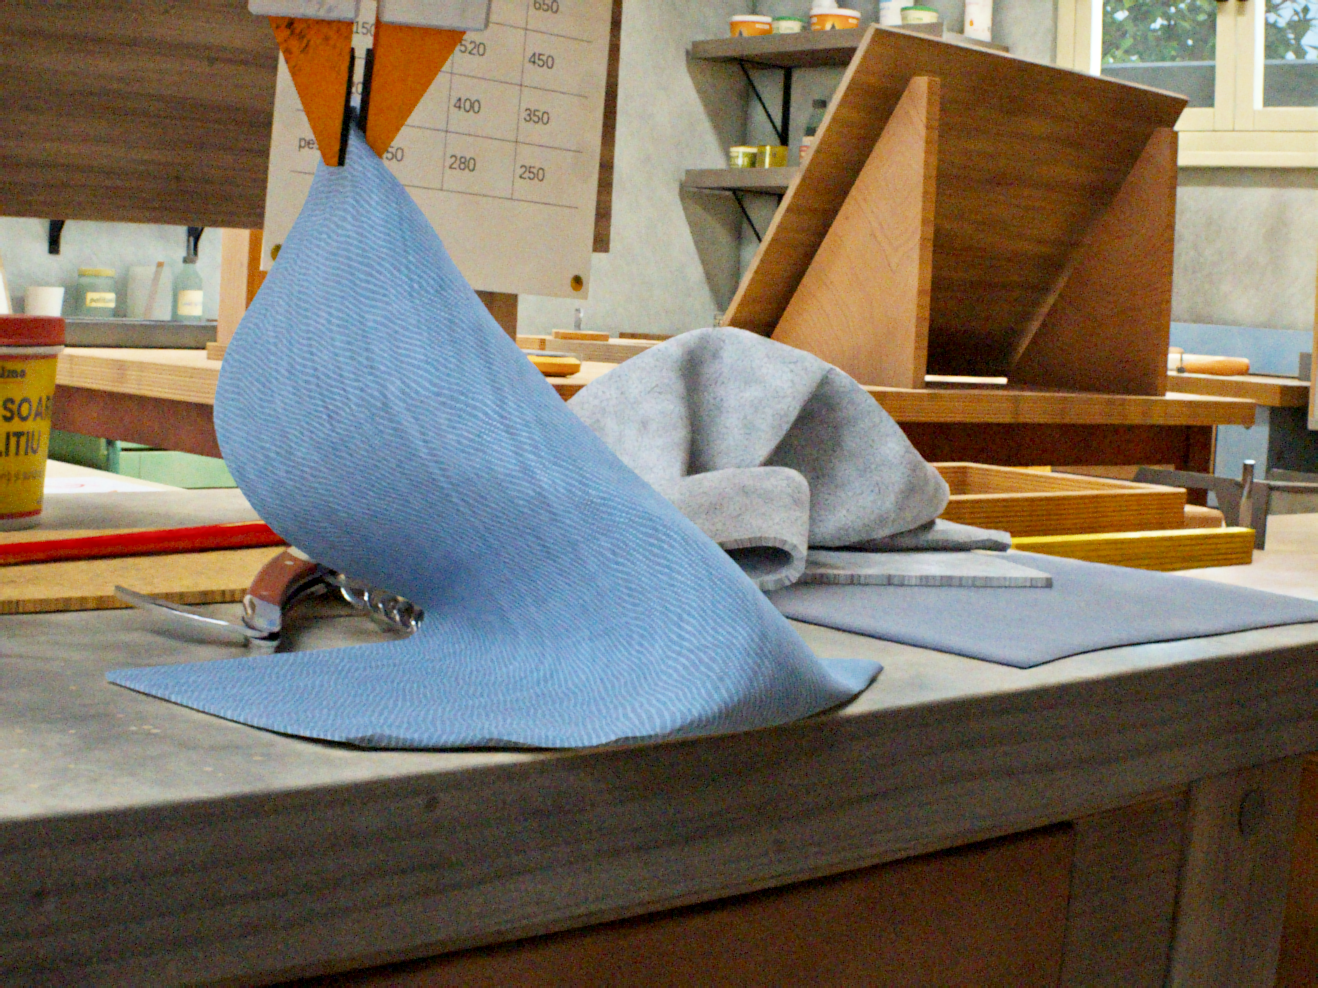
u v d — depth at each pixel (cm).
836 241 161.6
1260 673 65.6
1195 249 386.8
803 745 50.9
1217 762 64.4
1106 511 122.9
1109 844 68.2
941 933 62.2
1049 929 66.1
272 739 45.0
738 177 451.7
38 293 356.9
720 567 49.0
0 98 88.3
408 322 52.4
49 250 366.3
